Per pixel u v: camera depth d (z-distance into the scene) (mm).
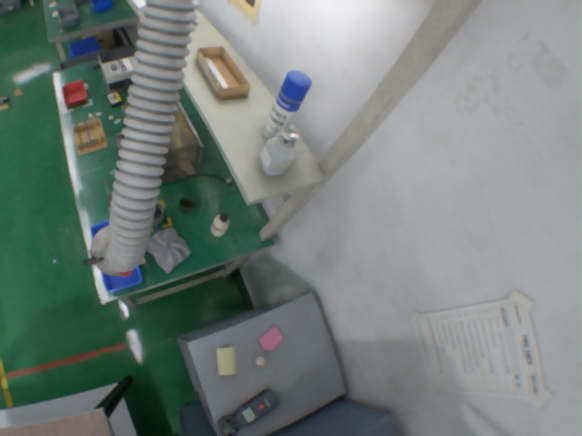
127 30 2450
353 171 578
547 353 159
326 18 436
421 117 339
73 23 1567
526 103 144
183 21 295
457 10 148
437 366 410
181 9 279
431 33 201
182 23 297
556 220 143
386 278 558
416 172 396
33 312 1792
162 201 1133
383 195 505
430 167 359
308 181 581
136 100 381
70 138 1251
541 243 170
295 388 793
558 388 132
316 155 699
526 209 188
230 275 1845
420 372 466
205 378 817
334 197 684
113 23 1606
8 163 2178
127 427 1355
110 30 2414
